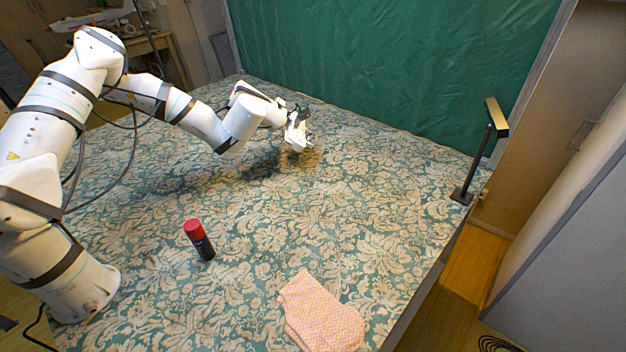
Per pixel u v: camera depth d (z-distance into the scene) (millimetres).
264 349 628
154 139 1309
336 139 1240
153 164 1164
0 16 3265
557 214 973
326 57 1334
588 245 906
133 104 789
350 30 1180
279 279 753
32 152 518
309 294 709
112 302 726
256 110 853
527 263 1090
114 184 683
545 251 1013
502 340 1381
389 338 1210
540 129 1362
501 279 1364
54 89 578
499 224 1793
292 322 655
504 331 1383
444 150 1144
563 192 1040
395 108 1228
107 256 833
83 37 645
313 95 1545
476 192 960
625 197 774
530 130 1392
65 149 577
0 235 535
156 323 681
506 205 1691
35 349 1454
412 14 978
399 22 1027
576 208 870
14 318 1581
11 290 1711
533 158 1453
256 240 852
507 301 1262
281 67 1616
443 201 936
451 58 972
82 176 1125
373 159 1121
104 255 836
